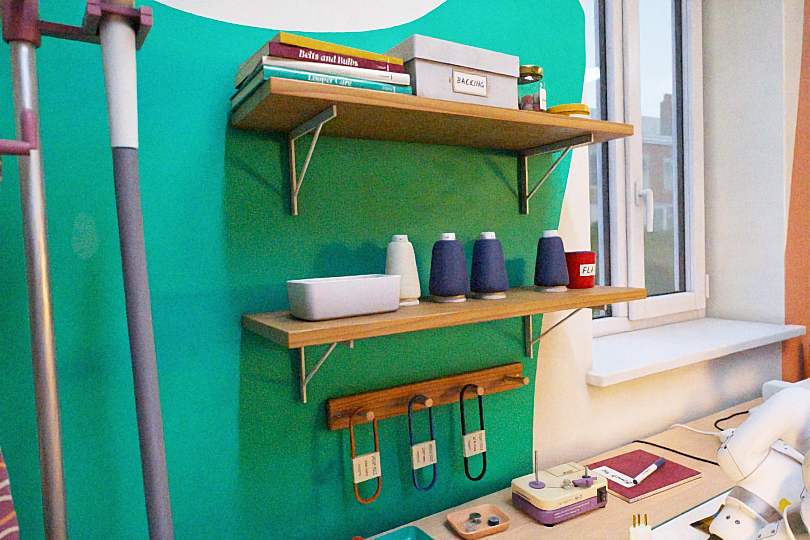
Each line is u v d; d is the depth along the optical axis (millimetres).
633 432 1298
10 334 656
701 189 1840
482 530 873
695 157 1818
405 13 940
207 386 778
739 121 1775
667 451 1203
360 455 859
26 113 491
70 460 691
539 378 1128
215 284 781
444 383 977
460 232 1012
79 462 696
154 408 539
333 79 674
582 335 1196
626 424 1283
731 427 1336
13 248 656
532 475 996
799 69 1706
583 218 1190
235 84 758
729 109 1801
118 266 715
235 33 789
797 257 1722
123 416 722
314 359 863
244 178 800
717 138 1840
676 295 1778
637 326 1705
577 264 993
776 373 1664
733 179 1802
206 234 773
